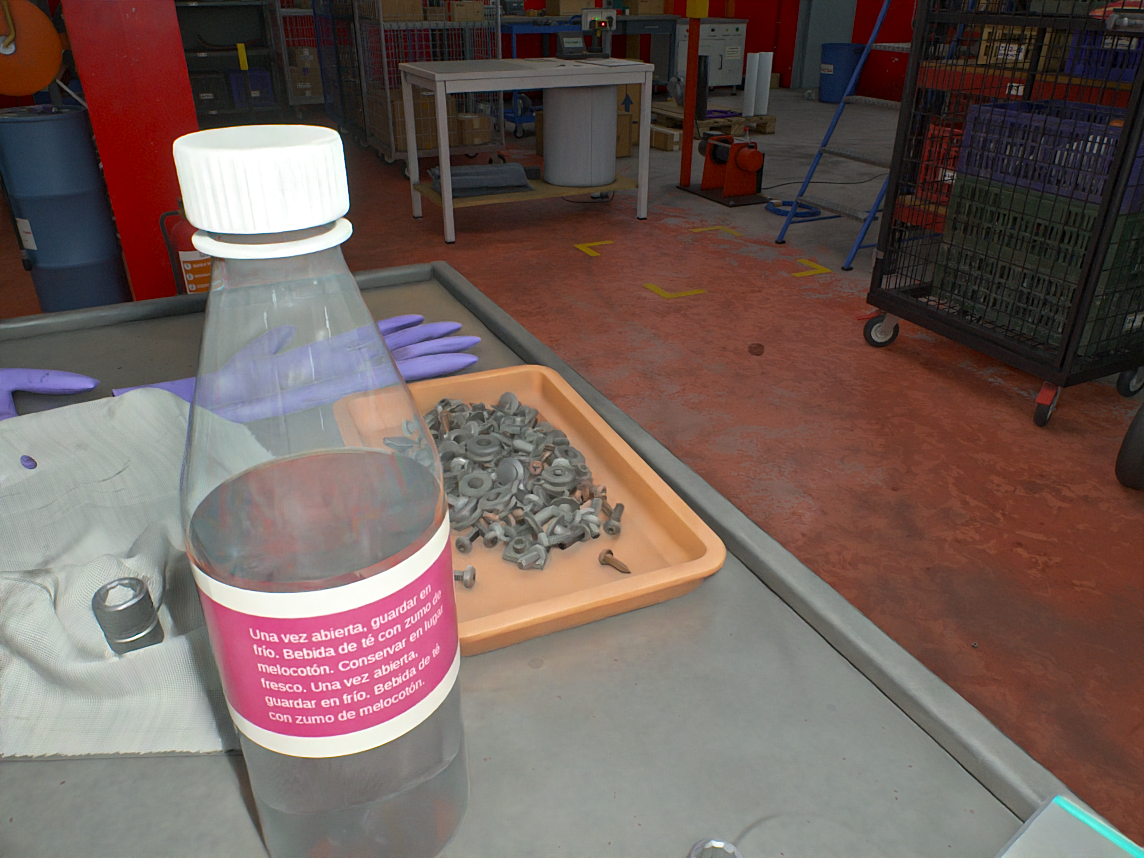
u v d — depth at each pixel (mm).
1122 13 2058
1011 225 2630
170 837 261
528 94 9409
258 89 7730
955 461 2351
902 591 1850
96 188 3031
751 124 7839
